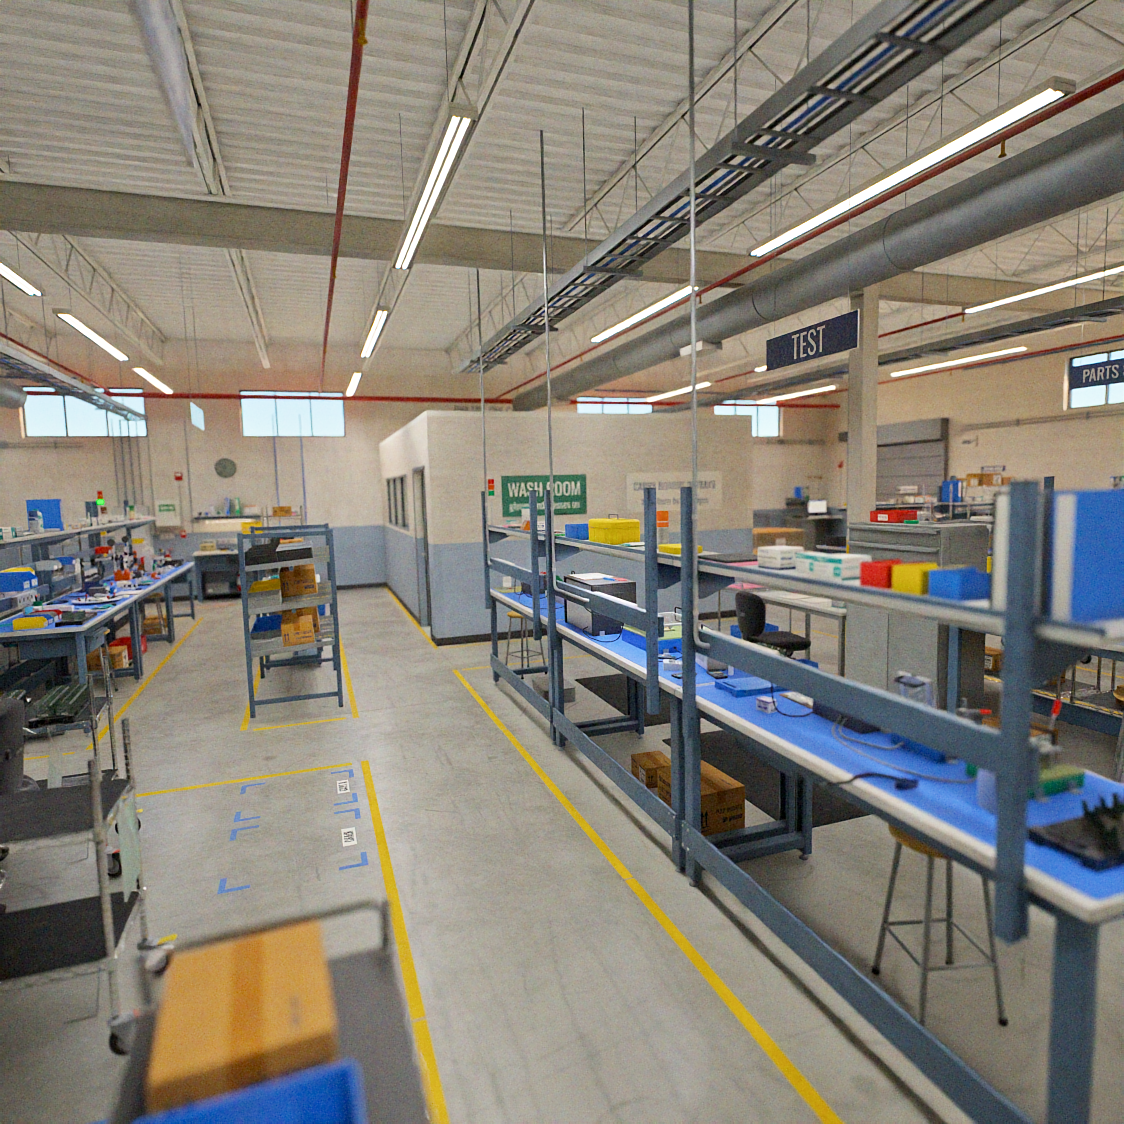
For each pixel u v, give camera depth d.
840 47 2.260
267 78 4.665
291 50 4.442
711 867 3.029
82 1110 2.145
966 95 5.098
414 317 11.226
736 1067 2.240
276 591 6.295
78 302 9.878
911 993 2.541
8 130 5.298
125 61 4.509
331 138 5.507
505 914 3.078
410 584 10.431
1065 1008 1.606
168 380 12.314
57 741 5.449
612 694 6.263
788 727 2.668
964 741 1.782
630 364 8.673
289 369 12.949
